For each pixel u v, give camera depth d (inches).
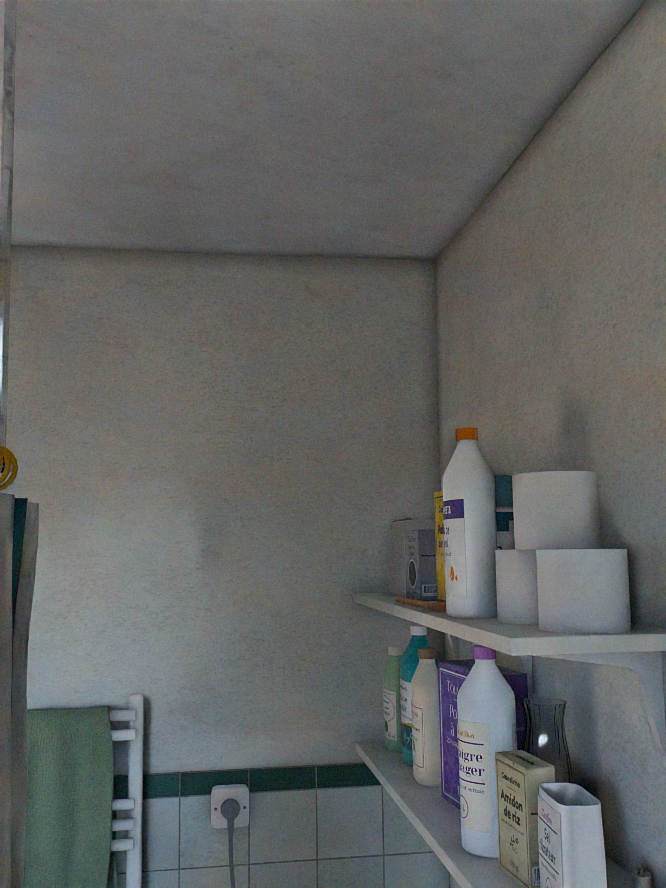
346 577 80.24
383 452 82.06
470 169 64.58
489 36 47.84
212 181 66.03
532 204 59.95
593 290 50.61
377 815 77.99
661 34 43.35
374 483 81.61
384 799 78.24
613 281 48.17
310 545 80.08
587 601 40.63
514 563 46.15
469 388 73.79
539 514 43.76
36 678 75.34
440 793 61.39
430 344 83.93
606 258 49.01
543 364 57.92
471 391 73.25
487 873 46.38
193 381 80.17
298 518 80.20
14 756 31.66
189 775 76.02
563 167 54.87
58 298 79.21
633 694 45.87
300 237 78.13
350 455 81.57
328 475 81.05
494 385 67.53
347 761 78.42
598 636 39.77
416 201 70.38
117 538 77.63
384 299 83.75
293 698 78.34
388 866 77.65
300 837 76.81
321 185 67.02
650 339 44.20
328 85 52.61
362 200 70.02
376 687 79.53
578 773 52.50
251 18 45.91
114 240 78.28
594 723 50.38
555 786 43.43
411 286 84.30
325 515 80.59
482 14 45.87
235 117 56.33
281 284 82.42
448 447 79.98
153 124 57.12
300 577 79.62
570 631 40.80
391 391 82.84
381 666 79.81
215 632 77.97
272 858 76.27
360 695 79.24
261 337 81.57
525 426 61.08
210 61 49.88
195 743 76.67
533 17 46.21
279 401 81.15
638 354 45.40
